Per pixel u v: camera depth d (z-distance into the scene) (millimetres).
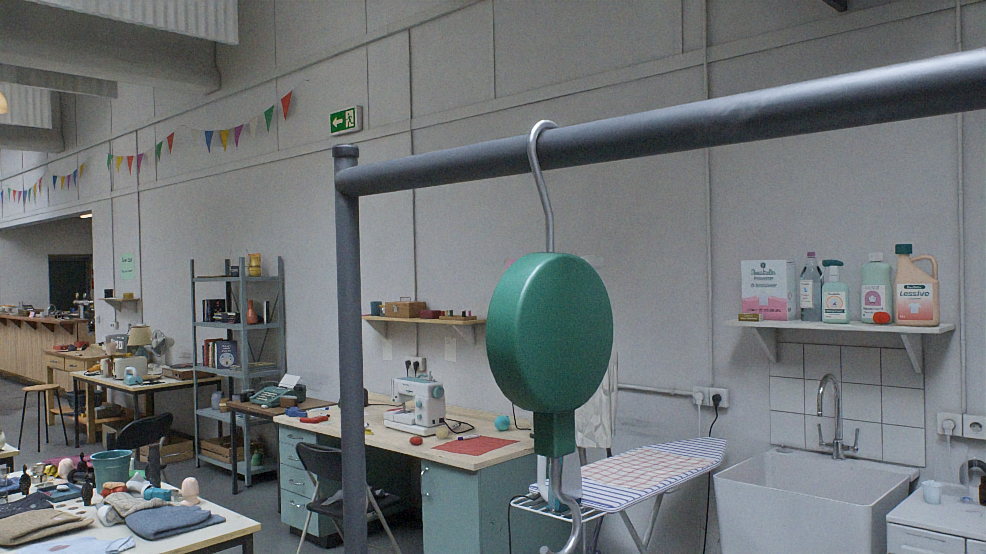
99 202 8891
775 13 3175
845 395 3009
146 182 7898
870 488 2844
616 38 3737
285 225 5977
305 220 5770
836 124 439
